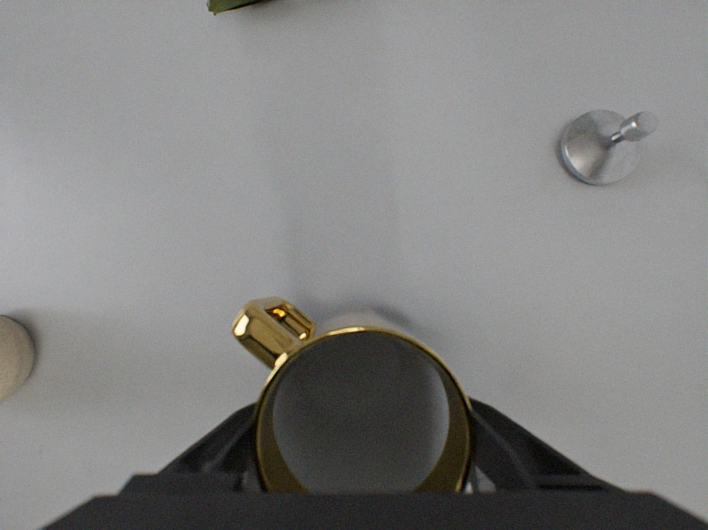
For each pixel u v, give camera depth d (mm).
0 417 168
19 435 168
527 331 174
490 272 177
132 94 186
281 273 177
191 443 168
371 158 183
